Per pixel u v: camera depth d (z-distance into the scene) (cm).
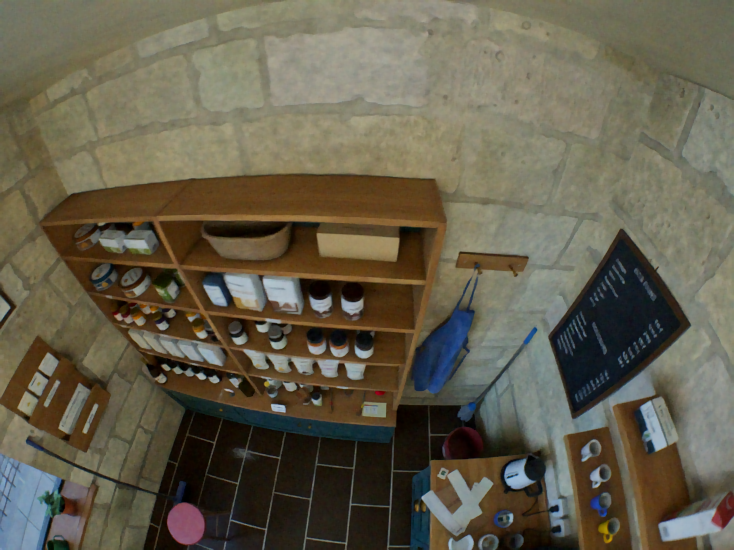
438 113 77.3
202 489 168.1
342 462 195.9
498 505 103.3
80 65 55.3
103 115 76.4
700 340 43.9
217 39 63.3
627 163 75.2
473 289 119.5
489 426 187.9
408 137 83.5
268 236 84.8
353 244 90.9
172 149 88.9
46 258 92.6
